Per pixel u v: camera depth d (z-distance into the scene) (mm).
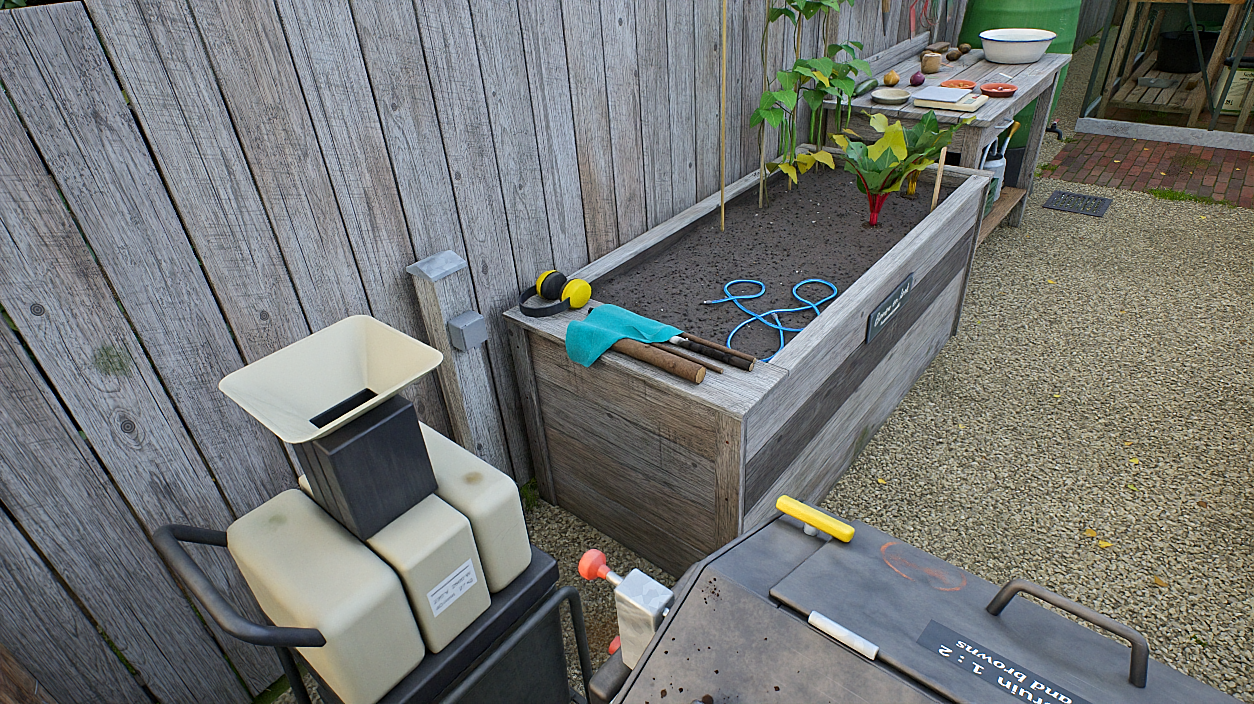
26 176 1087
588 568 821
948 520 2110
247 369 1061
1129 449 2305
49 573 1284
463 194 1744
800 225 2426
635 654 829
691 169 2482
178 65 1197
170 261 1282
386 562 1094
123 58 1136
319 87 1392
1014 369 2721
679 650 637
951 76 3145
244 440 1499
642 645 806
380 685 1086
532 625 1286
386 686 1097
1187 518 2047
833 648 597
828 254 2206
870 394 2253
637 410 1745
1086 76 6330
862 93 2958
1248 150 4491
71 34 1078
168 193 2807
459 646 1189
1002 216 3399
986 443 2373
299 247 1461
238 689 1678
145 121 1185
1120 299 3086
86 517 1303
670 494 1820
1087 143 4832
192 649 1553
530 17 1739
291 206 1421
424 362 1066
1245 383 2545
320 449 1009
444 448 1278
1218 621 1772
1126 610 1816
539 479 2239
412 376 1013
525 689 1427
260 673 1713
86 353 1222
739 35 2455
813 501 2126
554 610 1413
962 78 3102
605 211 2186
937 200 2530
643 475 1866
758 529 768
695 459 1683
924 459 2330
